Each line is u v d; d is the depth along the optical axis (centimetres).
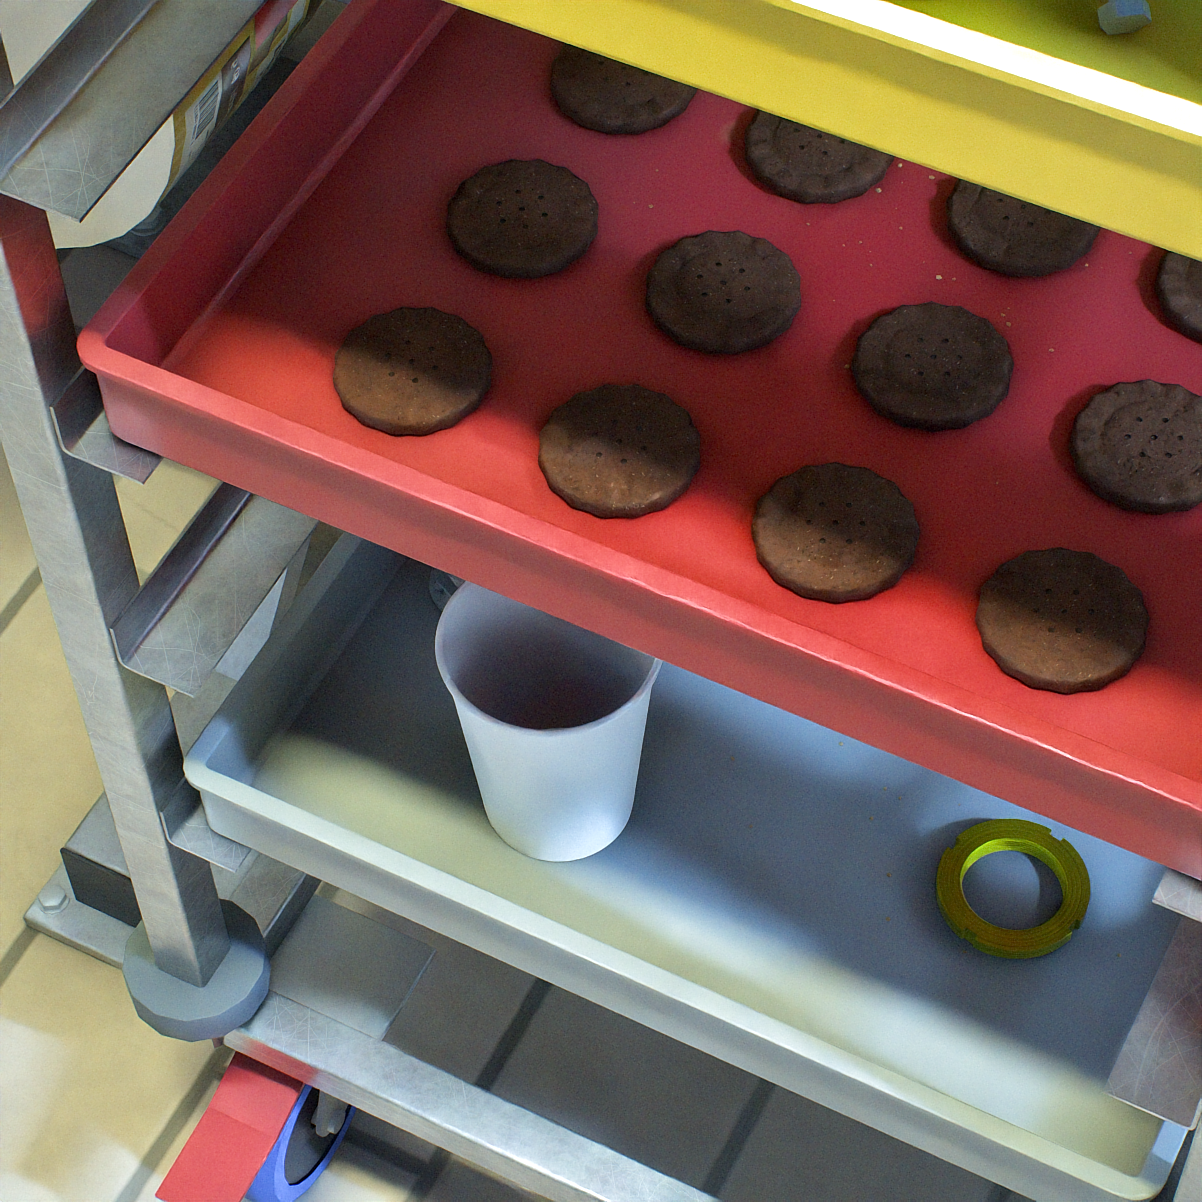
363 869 112.9
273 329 99.2
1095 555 92.0
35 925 148.8
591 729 106.0
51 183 86.9
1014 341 98.2
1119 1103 108.8
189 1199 130.1
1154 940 112.9
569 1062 144.3
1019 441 95.6
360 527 93.6
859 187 101.8
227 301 100.0
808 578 91.5
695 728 119.2
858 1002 111.6
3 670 159.1
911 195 102.3
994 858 115.2
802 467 94.3
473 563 92.0
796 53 68.0
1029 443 95.6
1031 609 90.6
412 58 106.8
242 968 127.5
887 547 92.3
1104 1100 108.9
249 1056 130.3
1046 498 94.2
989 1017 111.1
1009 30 71.1
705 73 70.0
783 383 97.3
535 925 109.3
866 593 91.6
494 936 111.8
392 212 102.4
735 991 112.0
